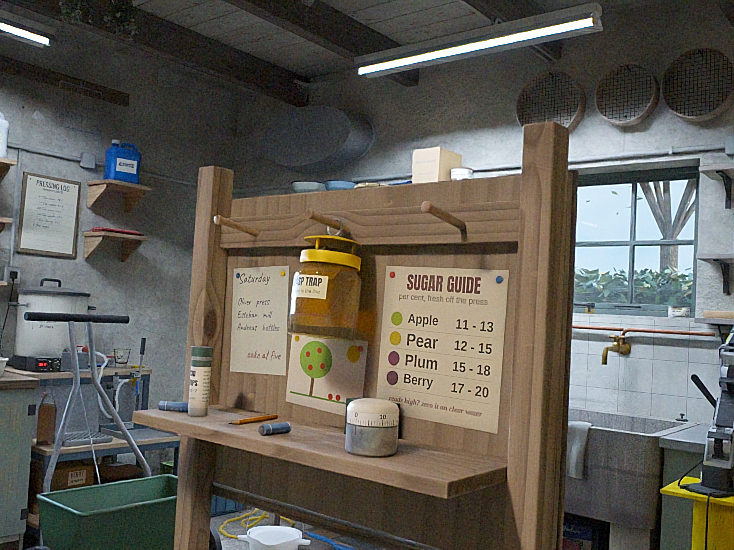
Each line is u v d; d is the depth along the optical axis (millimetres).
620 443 2658
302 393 1091
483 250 915
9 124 3884
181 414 1074
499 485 876
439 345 945
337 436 962
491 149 3808
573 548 3045
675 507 2556
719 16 3135
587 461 2734
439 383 940
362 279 1036
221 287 1212
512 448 820
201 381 1067
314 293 954
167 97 4667
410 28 3785
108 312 4360
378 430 835
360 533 1004
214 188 1198
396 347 988
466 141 3910
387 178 4207
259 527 3278
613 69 3354
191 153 4820
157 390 4636
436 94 4057
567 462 2780
